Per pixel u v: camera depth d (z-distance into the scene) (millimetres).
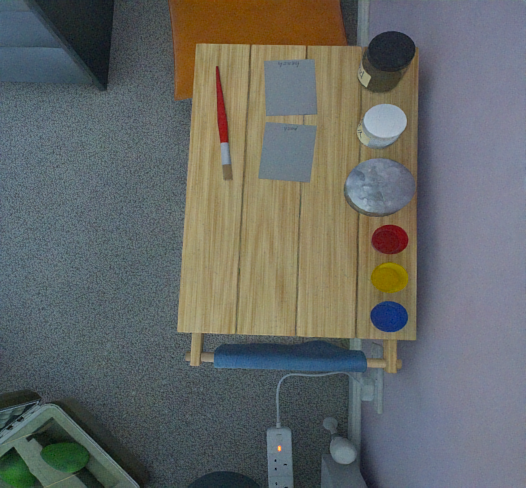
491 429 512
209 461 1322
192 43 1353
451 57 684
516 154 483
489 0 567
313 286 720
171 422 1337
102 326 1375
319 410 1332
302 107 754
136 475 1219
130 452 1311
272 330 713
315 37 1338
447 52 702
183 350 1361
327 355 775
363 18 1396
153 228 1408
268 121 754
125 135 1447
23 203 1427
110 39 1480
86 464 1263
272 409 1335
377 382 1009
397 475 871
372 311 683
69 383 1357
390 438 930
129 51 1481
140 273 1392
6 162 1444
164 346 1364
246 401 1340
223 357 770
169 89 1462
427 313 737
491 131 543
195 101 761
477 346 554
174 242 1402
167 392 1348
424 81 808
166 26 1488
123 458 1253
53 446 1177
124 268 1395
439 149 715
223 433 1330
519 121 480
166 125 1448
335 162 743
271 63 764
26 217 1421
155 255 1398
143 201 1419
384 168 709
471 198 589
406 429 825
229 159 743
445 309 661
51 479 1200
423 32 828
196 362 767
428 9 806
